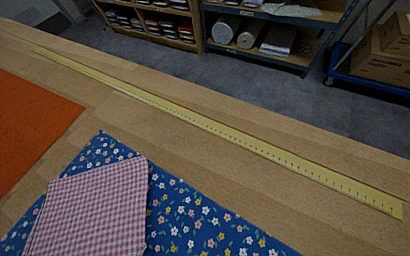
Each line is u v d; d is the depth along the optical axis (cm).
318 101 126.2
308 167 21.0
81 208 20.2
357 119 114.6
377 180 19.2
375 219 17.3
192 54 175.7
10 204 23.2
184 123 26.8
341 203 18.5
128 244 16.7
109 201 19.9
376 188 18.9
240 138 24.2
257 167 21.7
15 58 44.9
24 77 39.5
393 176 19.2
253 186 20.6
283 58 136.5
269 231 18.0
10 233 21.0
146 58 182.0
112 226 18.2
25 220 21.6
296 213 18.5
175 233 18.9
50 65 40.8
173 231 19.0
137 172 21.2
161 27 170.2
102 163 24.7
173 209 20.2
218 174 21.9
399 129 107.3
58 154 26.6
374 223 17.2
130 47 197.6
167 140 25.5
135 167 21.7
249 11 114.4
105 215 19.1
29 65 42.1
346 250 16.4
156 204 20.8
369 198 18.4
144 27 176.2
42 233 19.5
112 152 25.5
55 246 18.3
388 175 19.3
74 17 244.0
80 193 21.4
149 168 23.4
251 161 22.3
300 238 17.3
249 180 21.0
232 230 18.4
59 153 26.7
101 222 18.7
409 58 92.5
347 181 19.6
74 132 28.6
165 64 172.4
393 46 92.6
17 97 35.6
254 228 18.2
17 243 20.3
